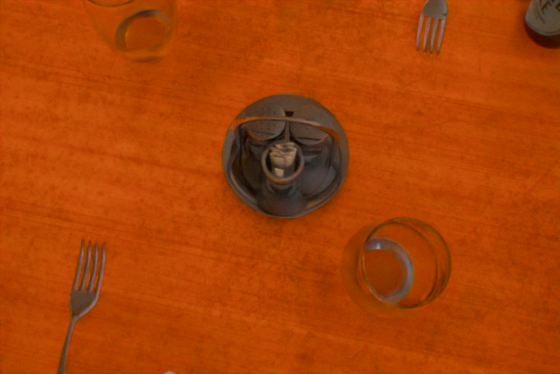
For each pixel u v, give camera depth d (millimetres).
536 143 584
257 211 556
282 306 558
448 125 589
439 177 579
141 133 594
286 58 606
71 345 556
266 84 601
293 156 486
